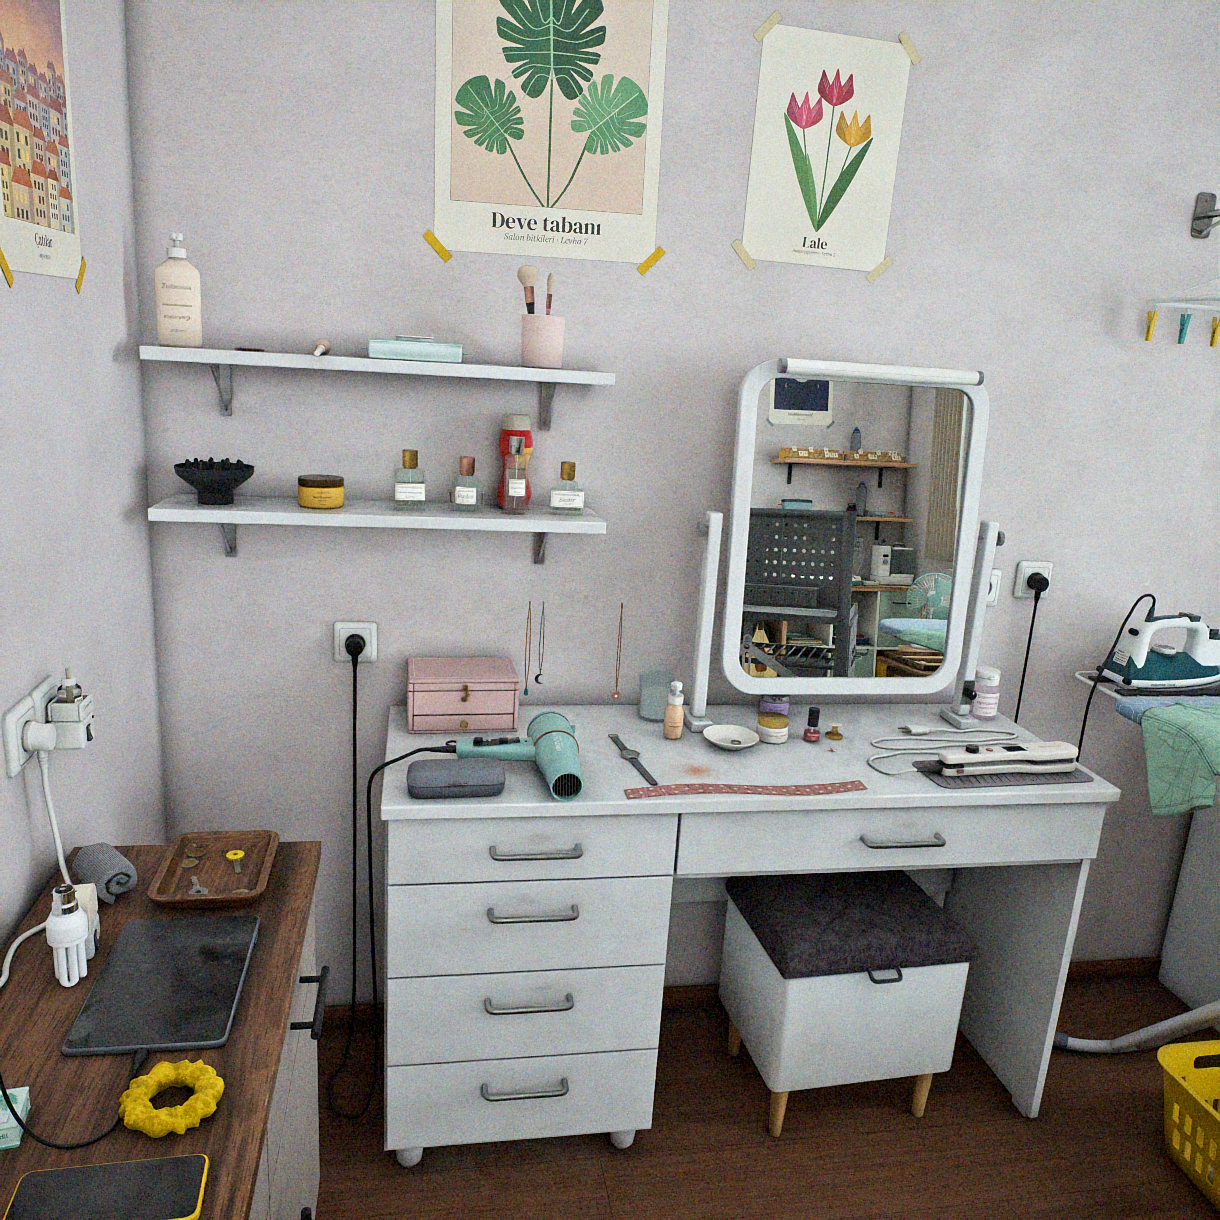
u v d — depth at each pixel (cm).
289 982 116.2
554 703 210.8
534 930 170.2
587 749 186.2
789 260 195.5
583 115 182.1
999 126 196.1
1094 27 194.3
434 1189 179.4
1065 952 194.6
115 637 167.0
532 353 177.8
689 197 189.2
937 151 195.2
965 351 206.8
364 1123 193.8
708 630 195.8
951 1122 203.5
